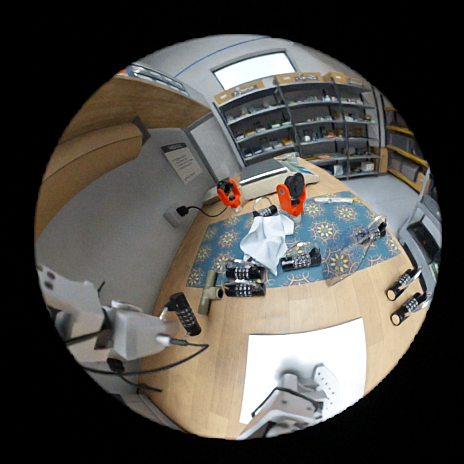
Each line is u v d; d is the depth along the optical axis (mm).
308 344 92
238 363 111
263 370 88
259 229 255
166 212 374
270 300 173
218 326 172
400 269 64
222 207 498
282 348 104
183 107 260
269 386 65
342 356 54
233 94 803
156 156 353
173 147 444
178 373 106
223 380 91
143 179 304
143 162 296
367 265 117
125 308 64
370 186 1077
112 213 201
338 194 253
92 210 140
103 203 172
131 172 254
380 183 964
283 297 167
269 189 379
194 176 602
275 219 244
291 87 625
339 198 232
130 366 90
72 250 81
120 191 223
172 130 463
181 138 508
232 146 1798
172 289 285
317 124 1132
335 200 239
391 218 622
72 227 84
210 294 203
